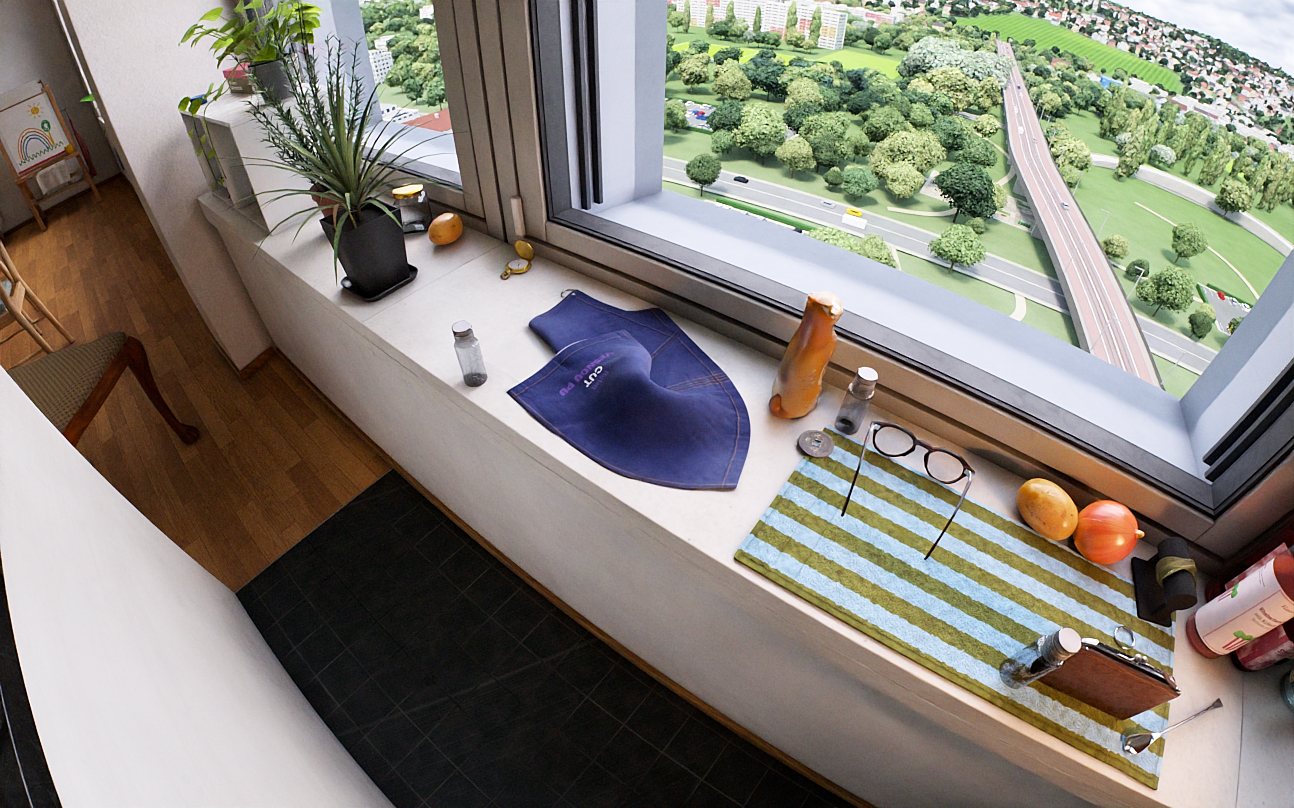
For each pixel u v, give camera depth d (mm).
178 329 1977
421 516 1363
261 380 1739
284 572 1212
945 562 542
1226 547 467
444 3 755
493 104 835
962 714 445
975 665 454
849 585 528
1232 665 407
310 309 1129
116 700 363
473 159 958
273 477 1431
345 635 1109
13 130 2617
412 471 1370
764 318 767
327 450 1515
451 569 1255
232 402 1654
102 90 968
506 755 946
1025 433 597
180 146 1249
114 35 932
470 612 1176
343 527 1325
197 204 1373
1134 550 537
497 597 1208
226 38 903
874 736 639
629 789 906
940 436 685
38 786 186
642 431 658
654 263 839
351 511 1363
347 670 1048
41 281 2420
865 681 521
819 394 692
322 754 777
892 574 535
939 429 680
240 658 816
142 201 1337
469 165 976
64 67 2966
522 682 1062
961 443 668
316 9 915
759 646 675
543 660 1101
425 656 1090
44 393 992
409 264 963
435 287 931
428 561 1269
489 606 1190
